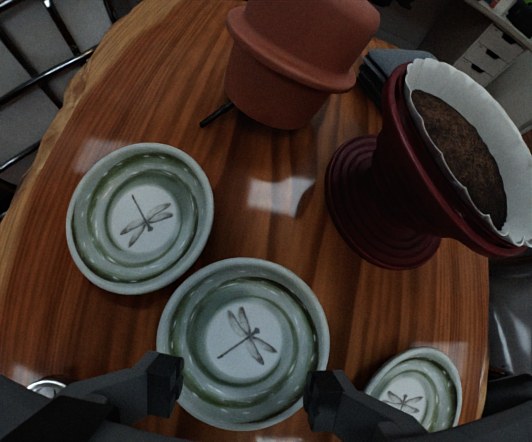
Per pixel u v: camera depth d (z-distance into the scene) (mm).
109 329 118
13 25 289
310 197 160
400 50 185
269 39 101
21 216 126
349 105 194
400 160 83
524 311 477
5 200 715
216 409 100
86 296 121
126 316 122
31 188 133
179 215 135
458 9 970
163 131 160
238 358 117
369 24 89
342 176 164
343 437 59
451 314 150
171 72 178
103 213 128
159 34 194
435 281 156
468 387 134
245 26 104
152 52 184
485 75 1041
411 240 159
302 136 175
